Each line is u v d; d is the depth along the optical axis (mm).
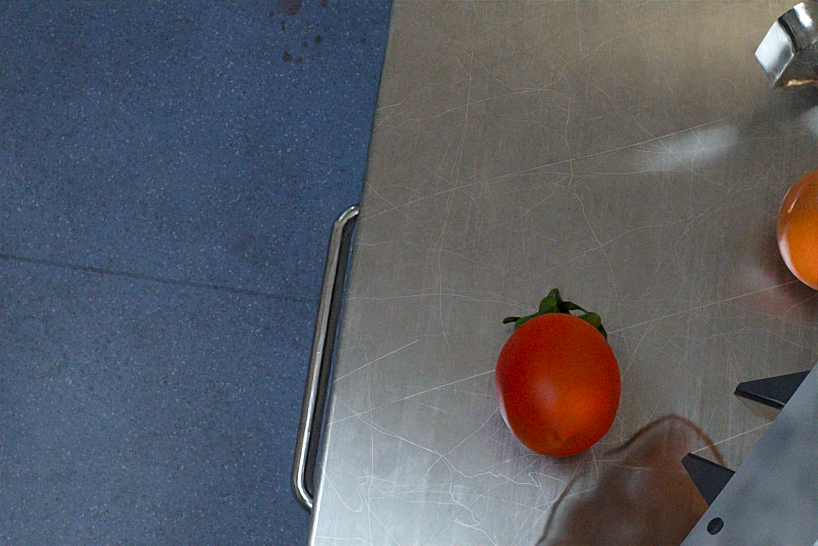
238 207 1745
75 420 1692
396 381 789
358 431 783
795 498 521
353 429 783
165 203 1746
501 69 825
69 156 1759
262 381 1701
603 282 800
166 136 1764
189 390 1699
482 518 773
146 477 1678
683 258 803
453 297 798
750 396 618
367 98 1773
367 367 790
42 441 1686
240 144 1761
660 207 809
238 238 1737
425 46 828
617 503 774
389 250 804
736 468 778
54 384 1700
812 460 528
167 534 1664
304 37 1790
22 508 1670
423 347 792
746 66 826
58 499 1672
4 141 1763
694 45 829
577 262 802
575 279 800
